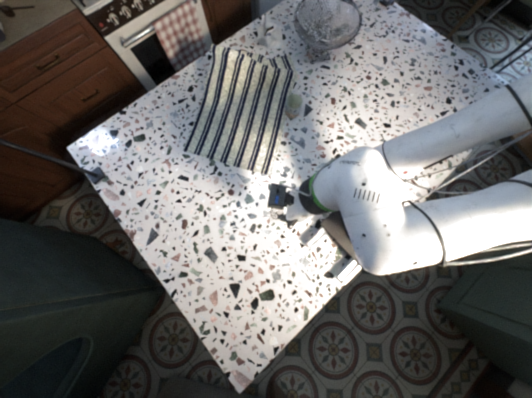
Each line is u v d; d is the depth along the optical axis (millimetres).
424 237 291
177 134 921
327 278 768
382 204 312
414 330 1344
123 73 1179
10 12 818
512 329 952
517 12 1971
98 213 1548
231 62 862
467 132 418
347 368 1294
